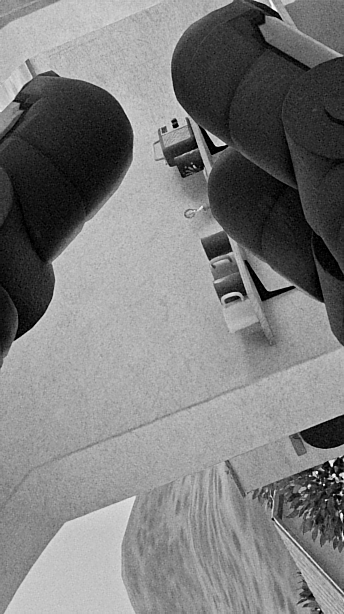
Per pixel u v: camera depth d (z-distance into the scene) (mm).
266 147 122
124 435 3759
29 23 7015
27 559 3760
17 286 134
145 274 4414
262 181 140
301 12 4891
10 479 3773
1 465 3844
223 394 3736
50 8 6990
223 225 145
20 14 7021
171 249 4482
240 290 3901
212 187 145
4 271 132
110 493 3851
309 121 117
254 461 9086
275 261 138
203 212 4604
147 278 4388
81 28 7062
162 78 7691
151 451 3797
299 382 3745
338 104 117
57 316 4405
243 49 126
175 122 4908
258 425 3799
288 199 137
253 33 128
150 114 7787
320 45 126
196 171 4657
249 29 128
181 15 7527
